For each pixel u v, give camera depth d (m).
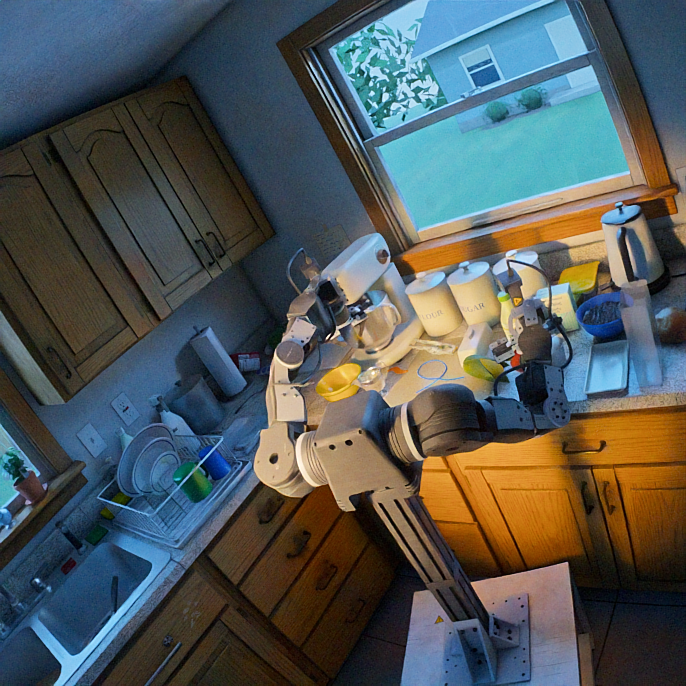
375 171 1.770
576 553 1.408
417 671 1.160
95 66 1.432
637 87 1.134
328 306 1.157
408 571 2.072
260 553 1.524
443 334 1.669
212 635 1.328
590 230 1.448
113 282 1.564
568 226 1.480
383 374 1.650
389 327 1.664
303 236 2.076
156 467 1.535
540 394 0.907
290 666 1.509
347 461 0.832
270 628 1.503
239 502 1.461
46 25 0.977
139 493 1.545
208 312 2.213
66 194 1.480
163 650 1.209
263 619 1.489
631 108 1.176
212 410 1.926
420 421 0.804
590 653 1.251
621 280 1.300
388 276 1.758
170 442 1.629
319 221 1.989
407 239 1.873
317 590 1.642
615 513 1.230
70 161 1.476
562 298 1.285
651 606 1.383
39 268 1.385
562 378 0.919
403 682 1.148
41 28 0.974
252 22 1.592
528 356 0.931
